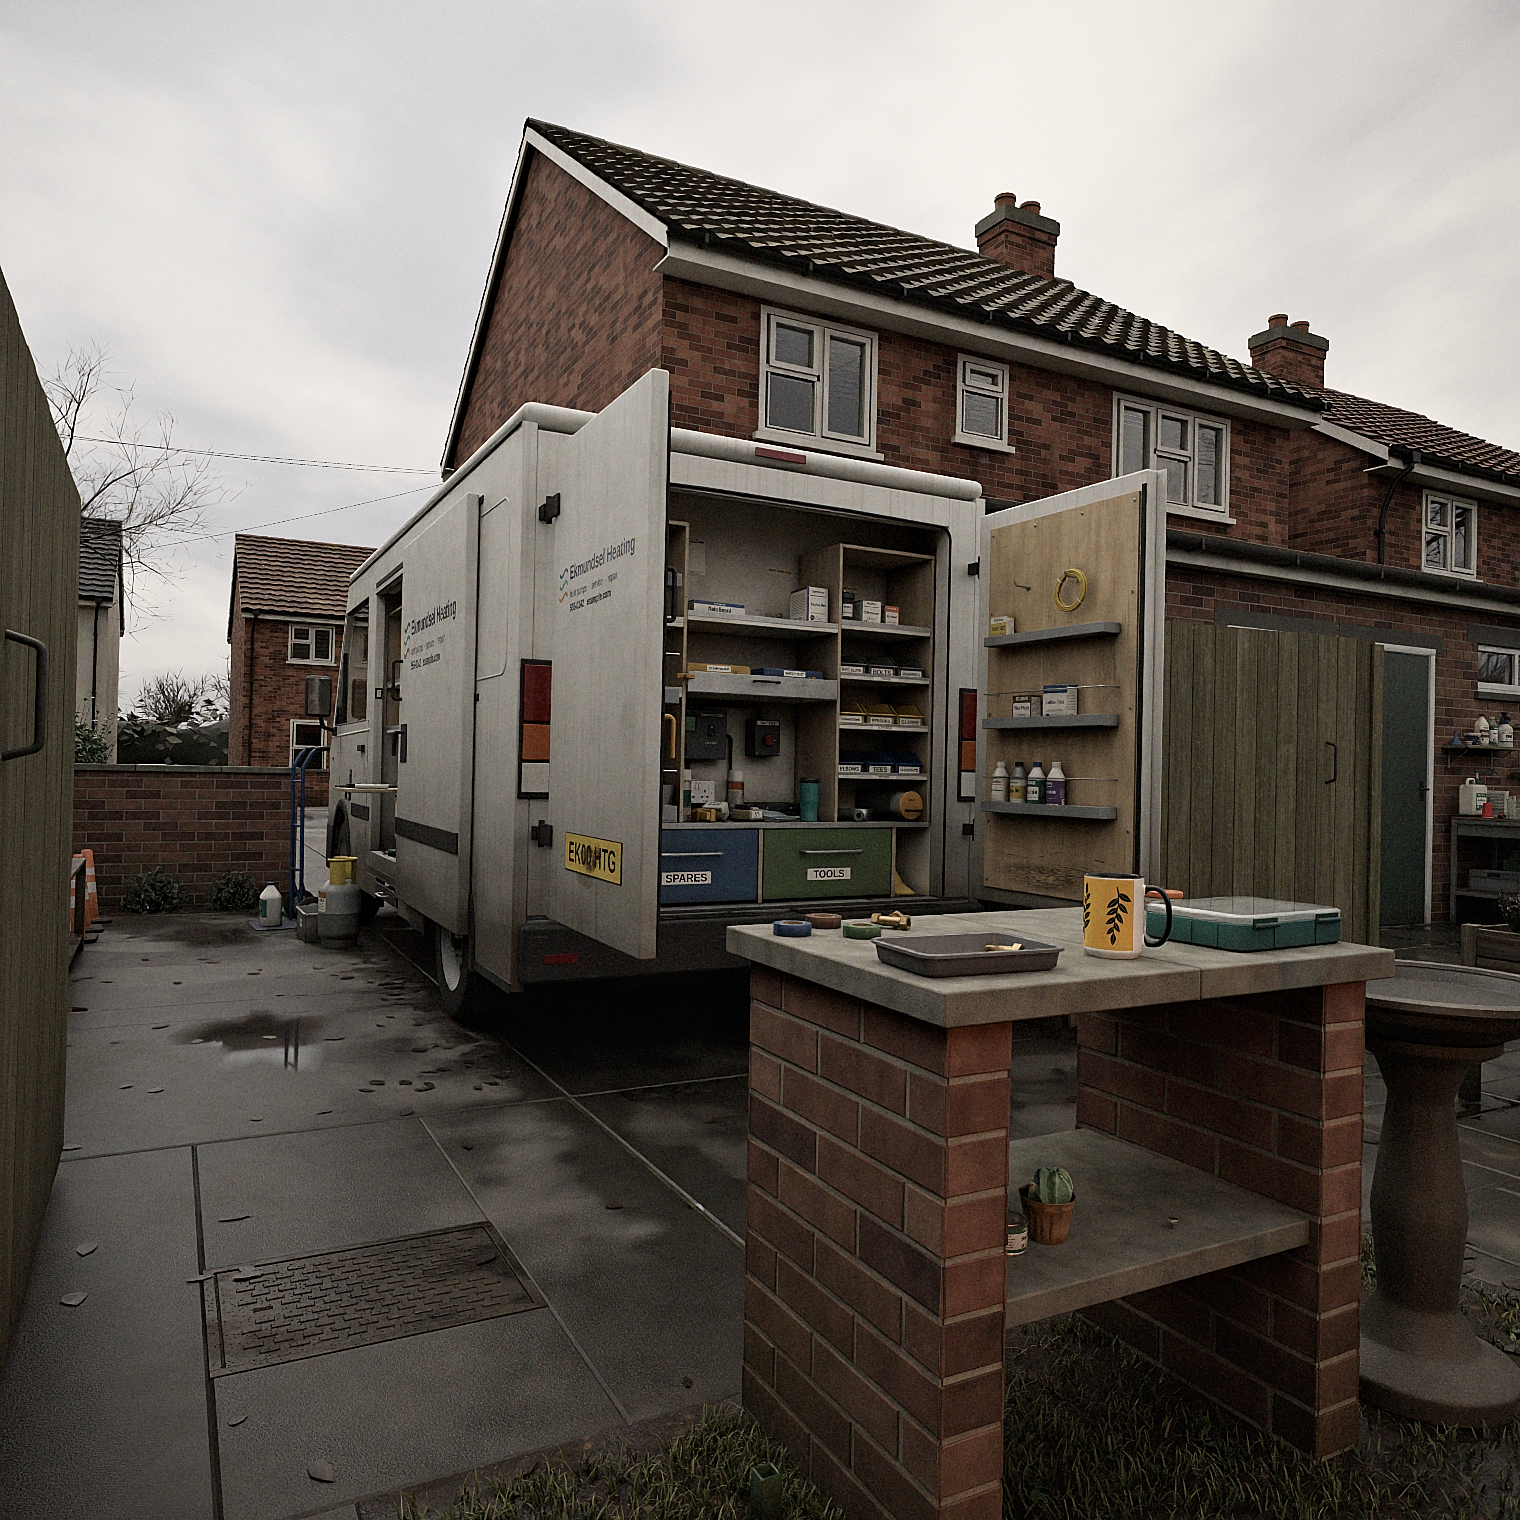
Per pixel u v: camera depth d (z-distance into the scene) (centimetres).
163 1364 193.7
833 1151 160.9
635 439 298.3
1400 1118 197.2
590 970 375.5
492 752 397.4
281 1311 213.4
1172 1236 166.7
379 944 641.0
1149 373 1115.7
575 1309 216.6
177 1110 332.7
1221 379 1150.4
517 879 371.2
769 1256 177.0
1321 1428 172.6
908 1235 144.5
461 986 436.7
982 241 1553.5
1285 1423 177.1
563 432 384.0
